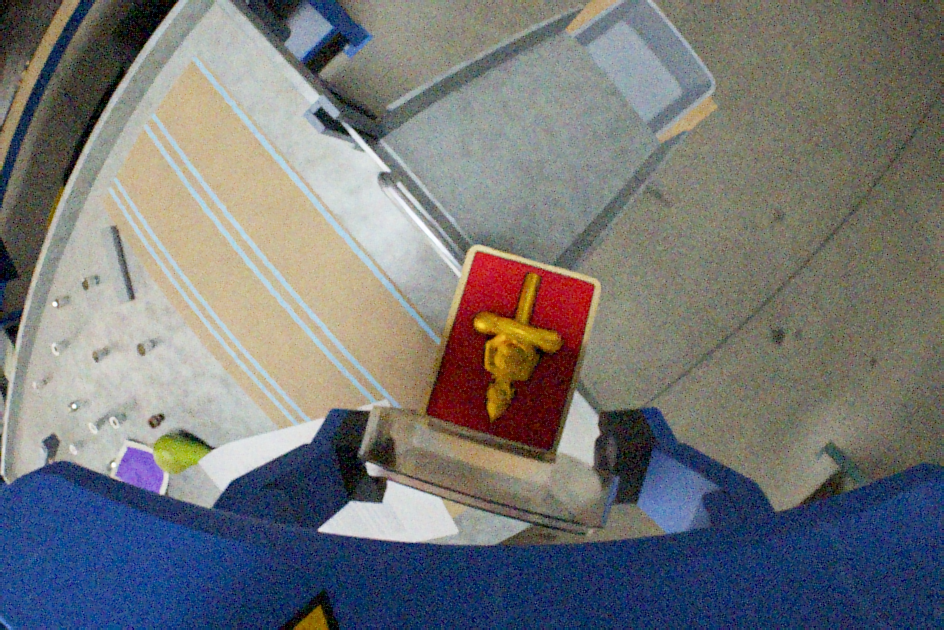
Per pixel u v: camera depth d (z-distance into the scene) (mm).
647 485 80
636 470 81
